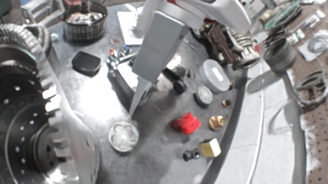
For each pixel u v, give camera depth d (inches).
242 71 40.59
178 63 24.08
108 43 20.39
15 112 5.04
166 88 21.70
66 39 16.66
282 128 11.82
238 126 21.54
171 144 17.58
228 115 26.19
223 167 16.08
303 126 7.92
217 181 14.44
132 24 23.89
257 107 20.51
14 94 4.30
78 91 14.75
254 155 13.06
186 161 15.87
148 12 20.89
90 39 18.39
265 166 10.11
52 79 2.09
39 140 9.13
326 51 7.49
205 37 34.63
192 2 4.22
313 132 6.13
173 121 19.47
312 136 6.01
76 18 16.81
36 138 8.59
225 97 28.47
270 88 20.46
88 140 6.24
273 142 11.72
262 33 53.38
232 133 20.77
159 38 4.82
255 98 23.24
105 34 20.96
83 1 13.58
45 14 48.23
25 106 5.95
